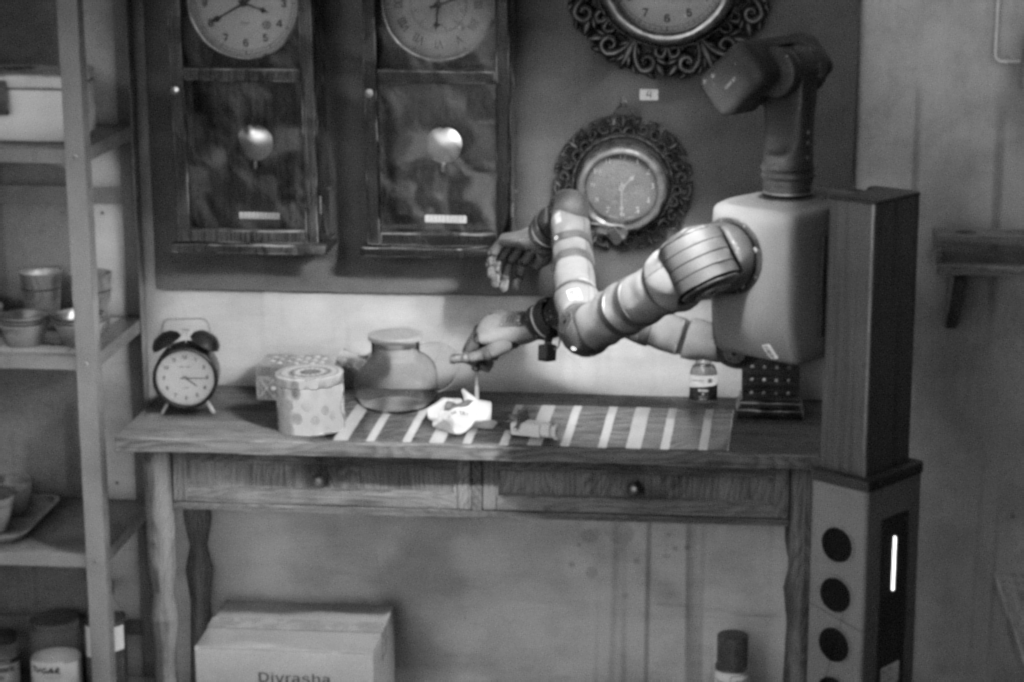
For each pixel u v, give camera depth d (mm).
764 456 3309
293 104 3586
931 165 3535
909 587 3030
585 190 3514
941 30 3482
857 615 2958
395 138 3584
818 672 3023
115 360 3757
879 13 3486
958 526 3676
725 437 3396
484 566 3780
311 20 3454
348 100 3593
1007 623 2069
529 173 3592
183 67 3499
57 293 3629
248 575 3828
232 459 3445
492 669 3825
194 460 3452
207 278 3692
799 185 2962
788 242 2873
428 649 3828
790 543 3383
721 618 3759
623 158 3525
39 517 3649
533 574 3774
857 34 3484
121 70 3621
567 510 3409
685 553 3737
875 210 2838
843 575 2963
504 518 3755
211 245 3566
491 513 3422
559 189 3565
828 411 2945
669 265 2866
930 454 3651
